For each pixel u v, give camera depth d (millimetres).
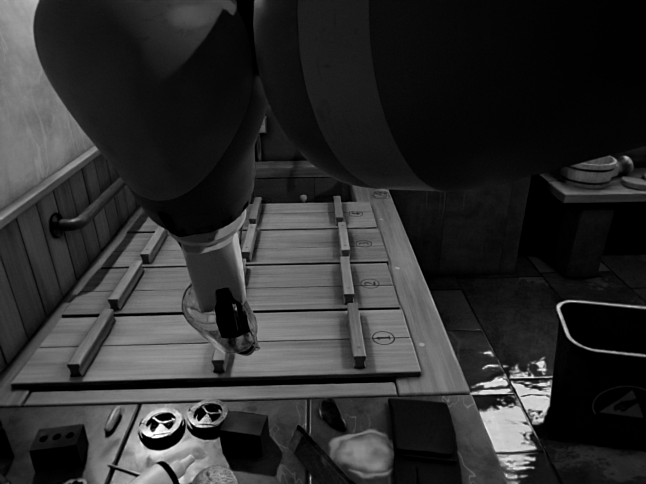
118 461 897
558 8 157
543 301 2289
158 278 1451
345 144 210
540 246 2780
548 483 1440
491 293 2357
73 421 983
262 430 892
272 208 1920
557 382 1592
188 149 326
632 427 1498
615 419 1496
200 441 935
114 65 274
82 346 1117
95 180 1600
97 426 970
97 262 1571
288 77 205
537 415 1671
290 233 1716
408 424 941
